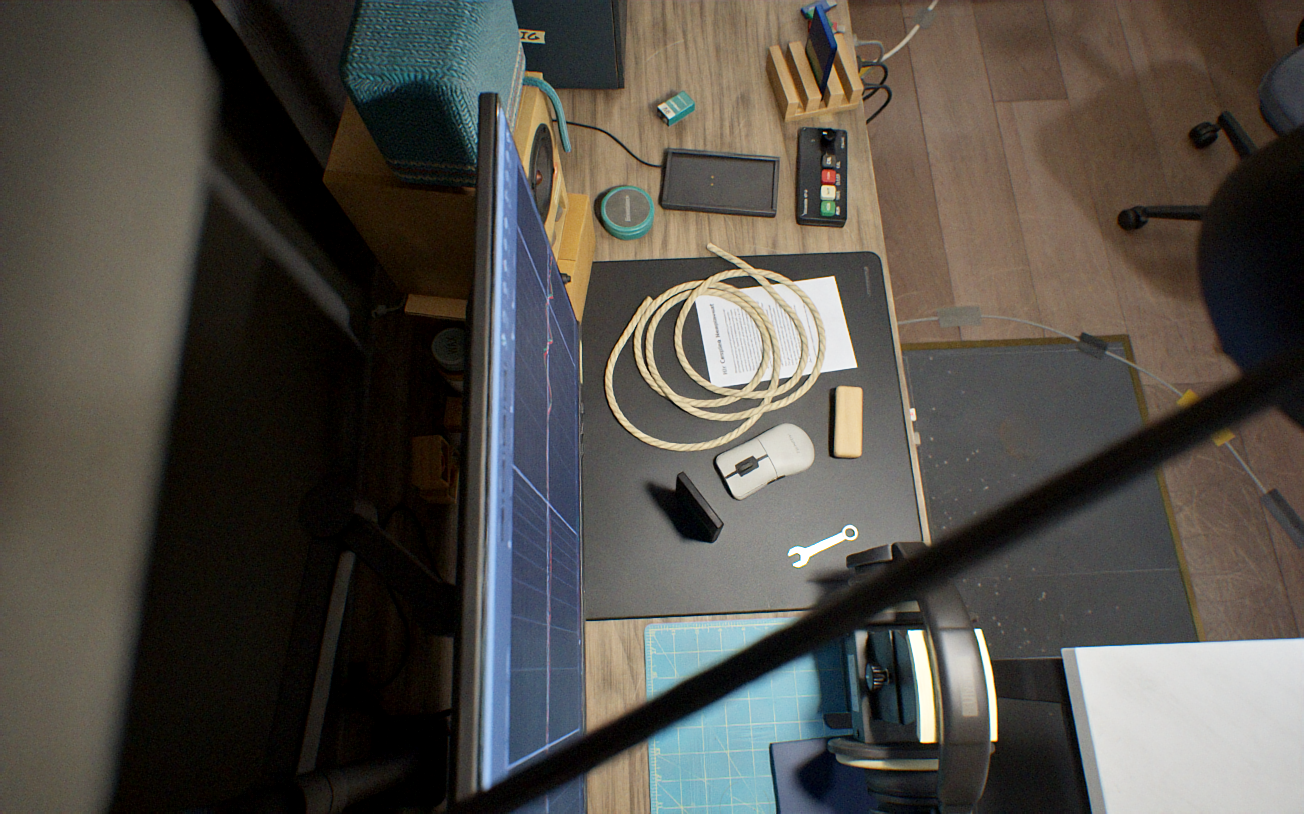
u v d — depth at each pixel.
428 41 0.531
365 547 0.577
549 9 0.942
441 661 0.839
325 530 0.574
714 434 0.919
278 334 0.738
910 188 1.897
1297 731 0.722
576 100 1.073
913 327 1.780
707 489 0.898
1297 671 0.739
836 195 1.006
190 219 0.603
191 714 0.577
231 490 0.644
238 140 0.680
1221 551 1.624
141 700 0.522
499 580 0.422
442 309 0.852
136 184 0.540
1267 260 0.239
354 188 0.665
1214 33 2.055
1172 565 1.614
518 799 0.172
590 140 1.052
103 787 0.483
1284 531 1.638
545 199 0.762
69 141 0.478
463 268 0.784
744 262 0.975
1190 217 1.775
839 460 0.910
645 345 0.954
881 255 1.000
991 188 1.899
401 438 0.918
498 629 0.414
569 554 0.671
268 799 0.493
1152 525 1.640
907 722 0.615
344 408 0.889
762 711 0.823
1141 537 1.632
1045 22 2.062
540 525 0.547
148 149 0.555
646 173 1.036
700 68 1.092
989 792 1.476
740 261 0.974
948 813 0.595
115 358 0.511
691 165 1.027
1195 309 1.800
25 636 0.429
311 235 0.821
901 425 0.924
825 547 0.875
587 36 0.982
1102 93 1.991
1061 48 2.036
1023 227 1.865
